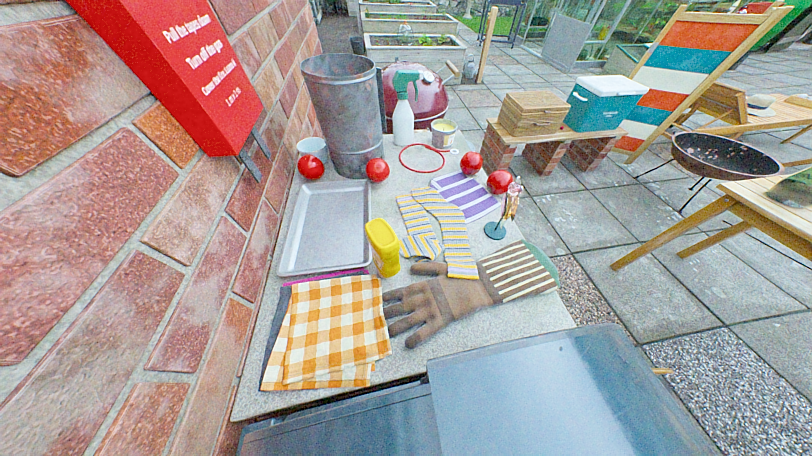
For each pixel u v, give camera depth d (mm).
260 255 442
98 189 212
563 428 116
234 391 337
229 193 384
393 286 451
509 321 418
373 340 377
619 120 1844
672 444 131
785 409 1105
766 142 2753
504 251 497
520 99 1695
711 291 1465
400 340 389
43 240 178
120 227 223
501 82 3739
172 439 252
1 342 159
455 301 415
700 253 1655
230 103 347
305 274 459
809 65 4784
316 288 421
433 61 3255
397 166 703
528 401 121
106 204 215
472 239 536
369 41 3152
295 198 594
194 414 274
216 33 340
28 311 169
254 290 410
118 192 226
